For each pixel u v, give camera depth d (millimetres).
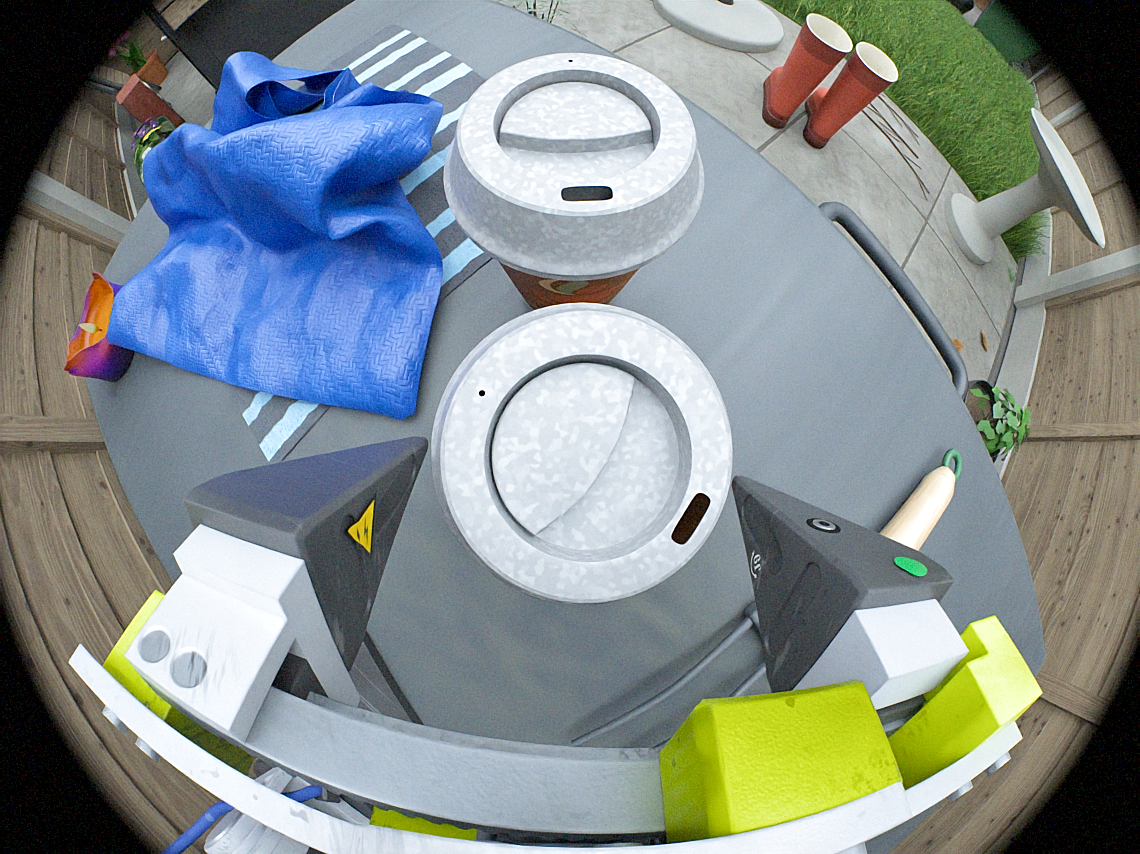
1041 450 555
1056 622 304
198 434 203
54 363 219
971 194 846
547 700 208
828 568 62
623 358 89
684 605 212
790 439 217
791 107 717
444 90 213
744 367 216
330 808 127
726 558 214
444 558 208
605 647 210
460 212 105
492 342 94
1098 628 193
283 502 54
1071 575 321
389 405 197
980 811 183
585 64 91
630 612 211
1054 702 200
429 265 197
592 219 91
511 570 87
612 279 131
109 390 198
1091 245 463
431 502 209
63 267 260
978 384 660
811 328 219
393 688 198
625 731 209
